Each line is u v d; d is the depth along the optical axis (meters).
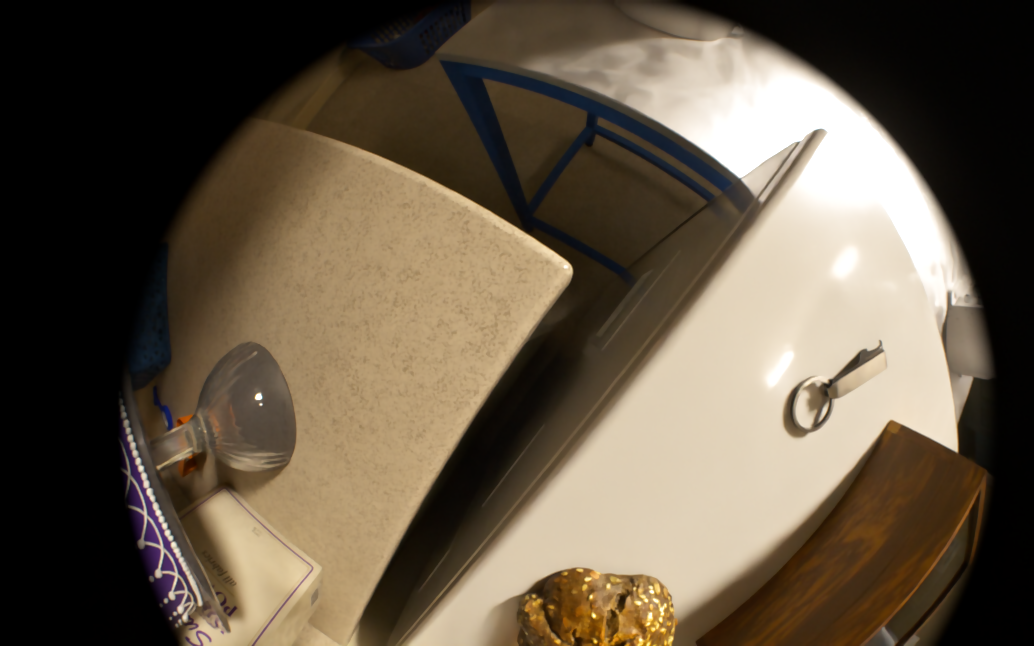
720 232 0.140
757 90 0.149
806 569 0.149
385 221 0.156
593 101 0.191
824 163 0.084
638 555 0.162
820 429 0.135
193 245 0.136
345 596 0.279
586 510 0.152
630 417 0.135
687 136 0.187
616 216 0.911
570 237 0.828
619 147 0.812
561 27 0.134
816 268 0.107
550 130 0.793
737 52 0.127
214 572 0.151
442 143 0.802
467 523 0.320
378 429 0.205
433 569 0.340
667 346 0.125
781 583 0.161
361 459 0.214
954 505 0.064
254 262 0.156
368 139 0.762
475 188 0.878
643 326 0.169
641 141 0.797
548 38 0.143
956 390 0.243
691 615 0.183
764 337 0.121
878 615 0.082
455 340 0.183
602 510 0.152
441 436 0.205
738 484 0.146
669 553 0.162
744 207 0.125
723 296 0.116
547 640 0.151
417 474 0.216
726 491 0.148
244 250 0.151
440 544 0.475
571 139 0.806
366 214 0.153
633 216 0.908
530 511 0.154
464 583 0.175
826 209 0.094
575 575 0.156
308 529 0.245
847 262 0.103
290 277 0.164
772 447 0.139
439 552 0.399
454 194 0.153
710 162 0.201
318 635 0.315
